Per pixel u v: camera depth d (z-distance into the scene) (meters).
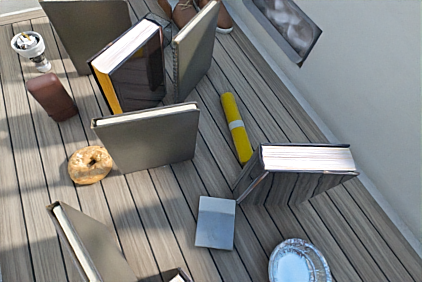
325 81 0.675
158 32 0.516
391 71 0.511
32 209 0.536
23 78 0.697
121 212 0.552
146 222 0.547
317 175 0.402
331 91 0.669
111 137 0.429
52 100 0.568
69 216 0.330
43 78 0.528
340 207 0.609
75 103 0.676
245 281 0.512
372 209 0.615
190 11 0.819
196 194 0.588
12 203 0.538
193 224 0.555
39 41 0.637
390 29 0.485
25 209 0.535
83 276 0.295
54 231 0.520
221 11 0.850
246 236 0.554
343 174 0.397
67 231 0.320
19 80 0.692
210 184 0.604
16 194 0.548
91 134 0.635
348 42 0.574
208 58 0.722
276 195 0.515
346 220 0.596
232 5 0.946
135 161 0.545
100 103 0.682
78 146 0.616
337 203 0.613
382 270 0.549
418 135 0.509
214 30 0.651
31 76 0.702
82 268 0.306
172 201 0.575
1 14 0.815
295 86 0.791
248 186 0.470
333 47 0.614
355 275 0.539
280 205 0.596
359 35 0.544
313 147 0.416
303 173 0.393
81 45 0.632
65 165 0.590
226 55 0.822
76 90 0.695
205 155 0.639
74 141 0.621
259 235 0.558
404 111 0.517
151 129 0.443
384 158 0.598
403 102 0.512
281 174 0.397
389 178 0.606
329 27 0.604
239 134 0.641
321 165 0.401
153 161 0.572
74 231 0.317
